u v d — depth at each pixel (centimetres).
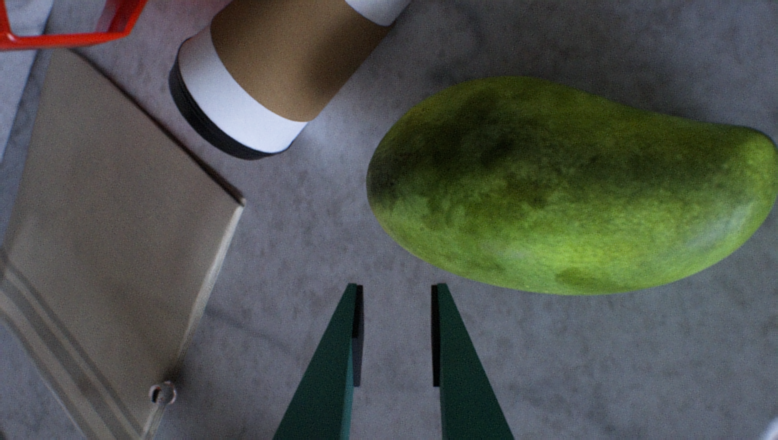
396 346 39.5
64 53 54.3
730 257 30.3
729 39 30.1
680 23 31.1
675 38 31.2
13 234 58.6
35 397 58.9
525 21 35.0
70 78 53.9
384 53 39.4
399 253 39.2
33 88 57.8
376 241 40.0
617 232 28.0
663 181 27.4
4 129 59.1
